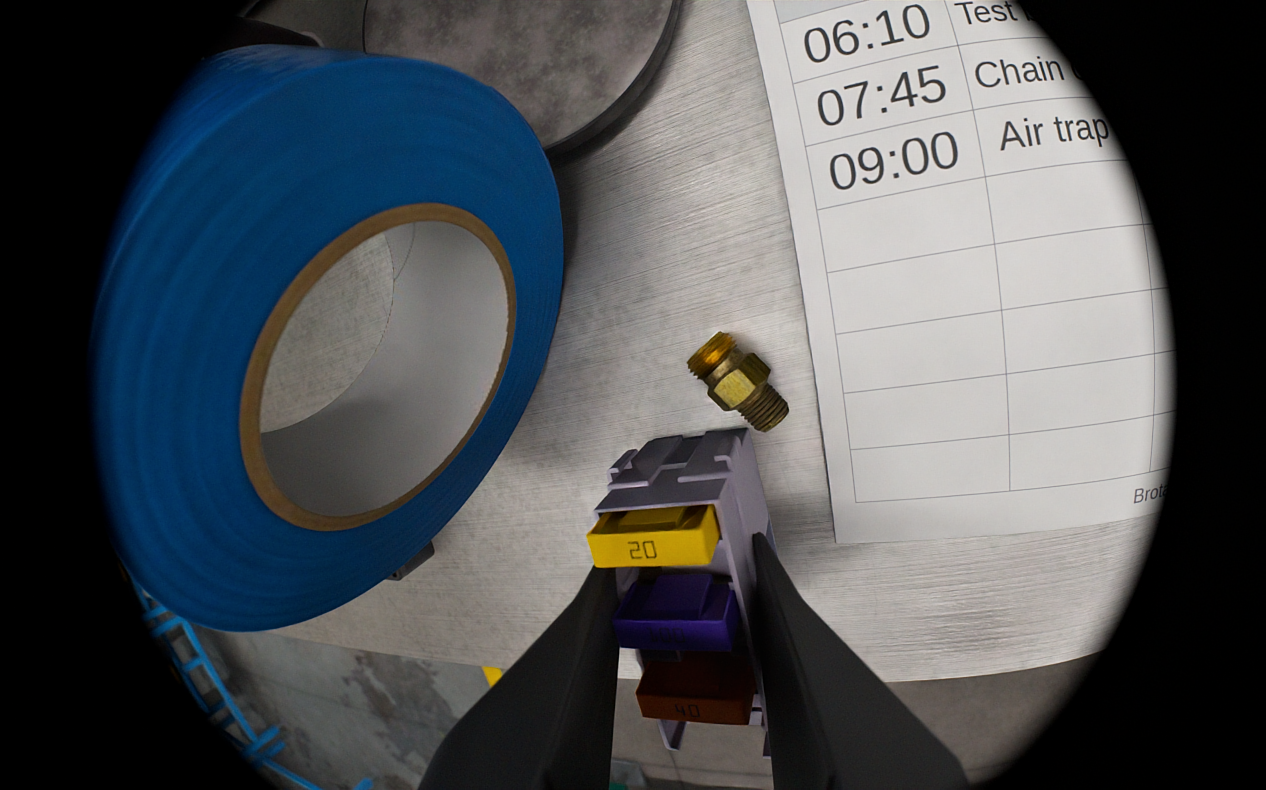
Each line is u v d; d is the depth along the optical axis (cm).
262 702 253.7
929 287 12.3
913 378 13.0
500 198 11.6
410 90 7.9
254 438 7.8
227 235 6.1
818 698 7.8
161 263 5.3
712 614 11.1
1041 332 11.5
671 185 14.9
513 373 15.9
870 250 12.6
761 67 12.5
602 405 17.5
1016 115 10.6
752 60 13.2
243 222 6.2
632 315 16.3
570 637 9.8
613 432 17.6
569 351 17.5
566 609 10.6
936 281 12.2
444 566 22.6
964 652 14.8
